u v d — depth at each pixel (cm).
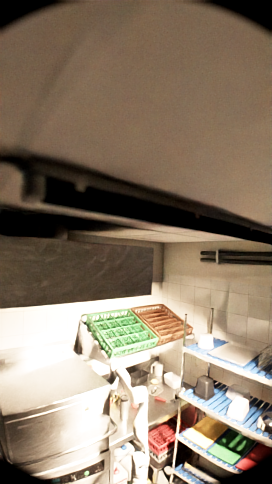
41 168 43.0
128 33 16.6
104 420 139.5
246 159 39.5
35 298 97.2
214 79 21.3
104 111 28.1
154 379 237.0
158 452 188.7
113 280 123.3
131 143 36.5
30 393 125.2
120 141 36.0
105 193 52.5
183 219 70.9
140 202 59.3
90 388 137.4
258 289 189.2
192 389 190.2
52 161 44.9
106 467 137.2
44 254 100.2
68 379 146.1
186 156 40.2
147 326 215.2
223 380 205.6
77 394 129.6
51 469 113.7
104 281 119.7
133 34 16.7
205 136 32.9
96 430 135.4
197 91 23.4
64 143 37.1
